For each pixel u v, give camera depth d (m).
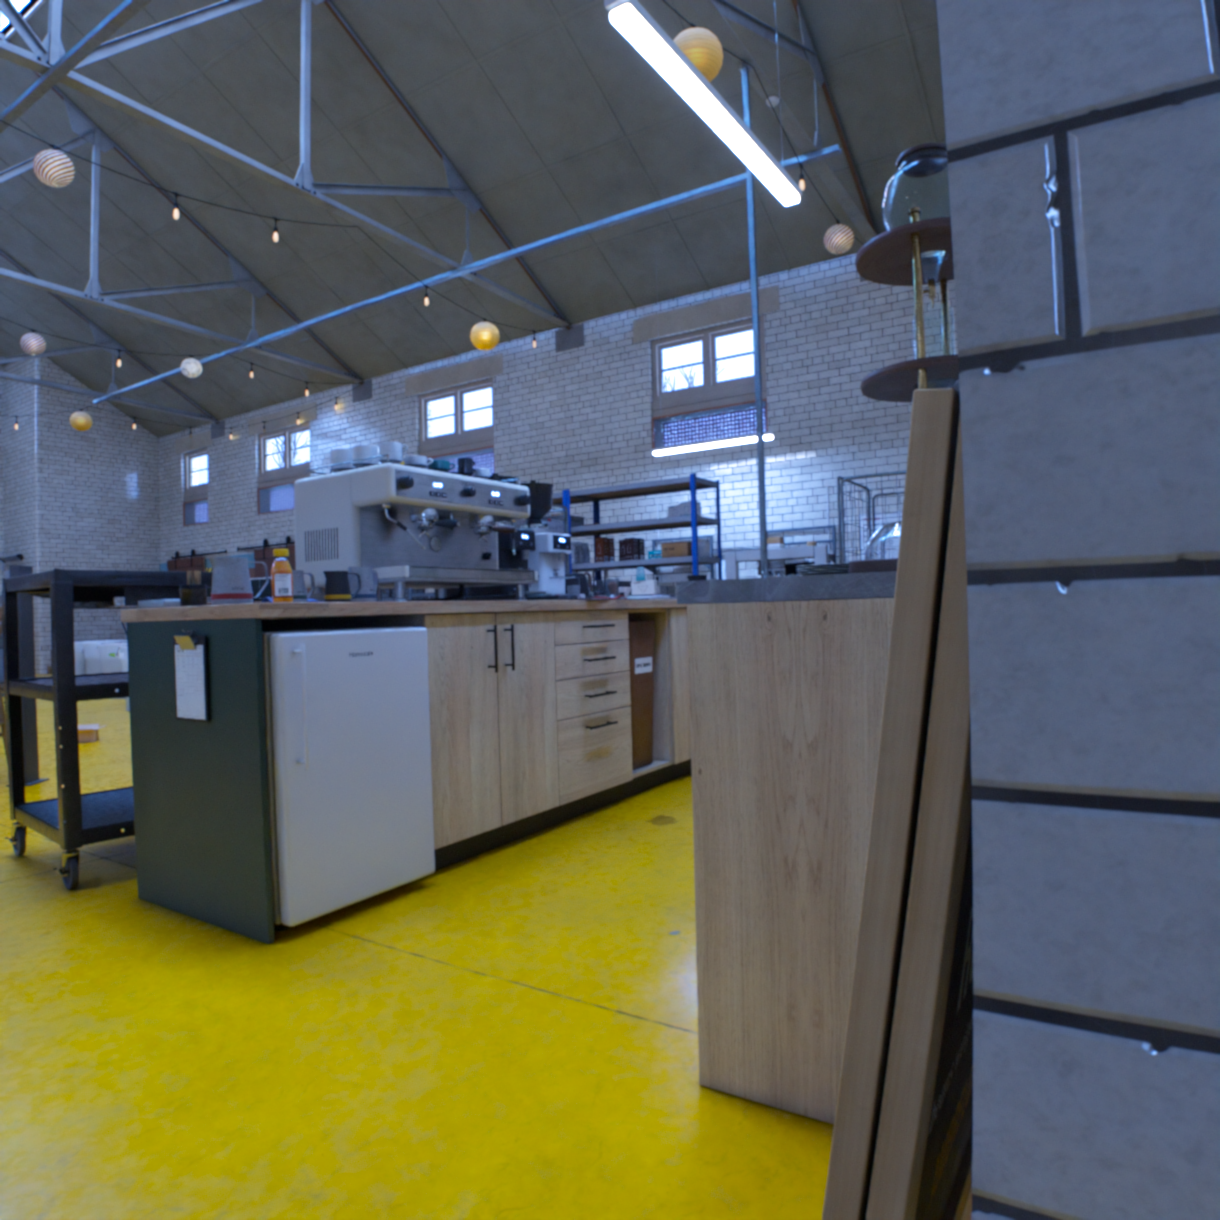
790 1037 1.377
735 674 1.424
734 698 1.426
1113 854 0.306
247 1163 1.267
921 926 0.489
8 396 15.599
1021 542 0.322
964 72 0.329
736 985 1.430
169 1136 1.334
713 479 10.033
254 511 15.062
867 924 0.507
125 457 16.318
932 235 1.301
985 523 0.330
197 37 8.459
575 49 7.719
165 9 8.232
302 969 2.013
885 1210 0.501
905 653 0.493
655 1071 1.526
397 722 2.528
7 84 9.519
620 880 2.652
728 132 3.074
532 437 11.525
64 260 12.350
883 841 0.501
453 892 2.574
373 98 8.698
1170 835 0.296
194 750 2.342
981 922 0.332
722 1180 1.214
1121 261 0.301
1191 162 0.287
